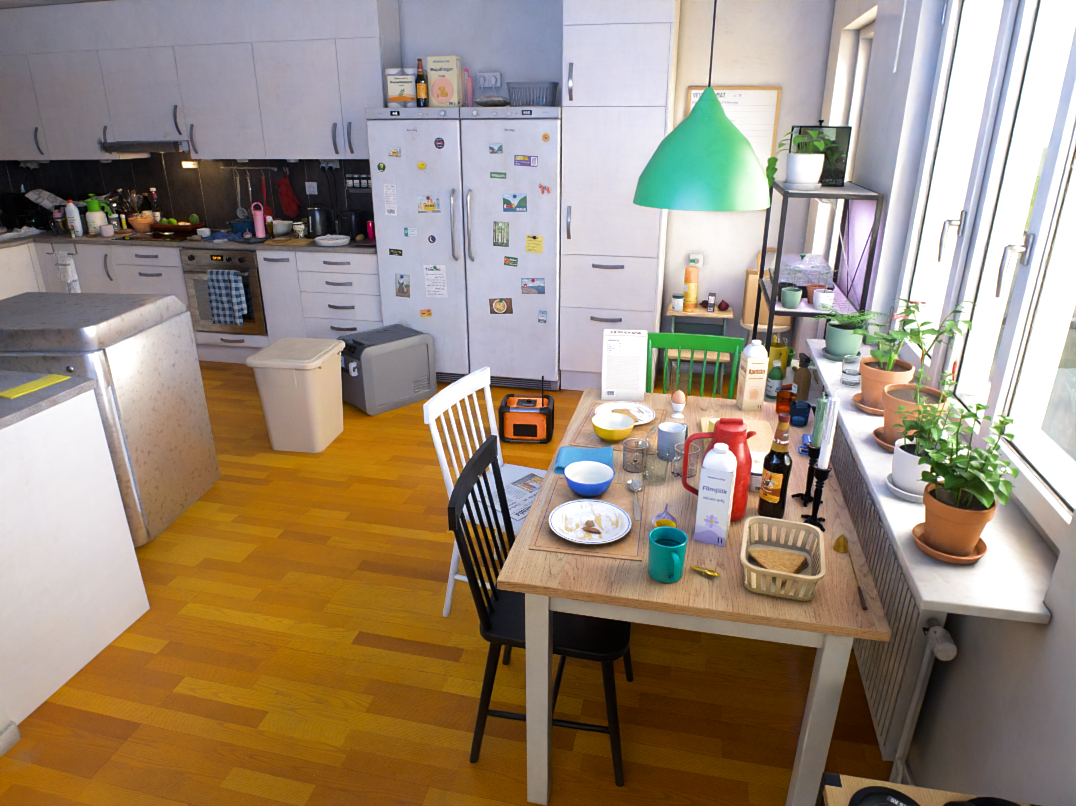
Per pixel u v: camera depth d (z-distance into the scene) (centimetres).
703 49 421.2
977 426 186.1
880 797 110.3
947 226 197.6
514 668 226.5
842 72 377.8
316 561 281.8
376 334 433.6
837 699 148.0
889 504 157.4
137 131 485.6
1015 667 132.6
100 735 199.4
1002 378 164.6
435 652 233.3
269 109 459.0
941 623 159.2
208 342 505.6
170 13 450.0
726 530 160.5
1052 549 139.7
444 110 405.2
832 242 406.1
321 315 476.9
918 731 179.7
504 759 193.5
